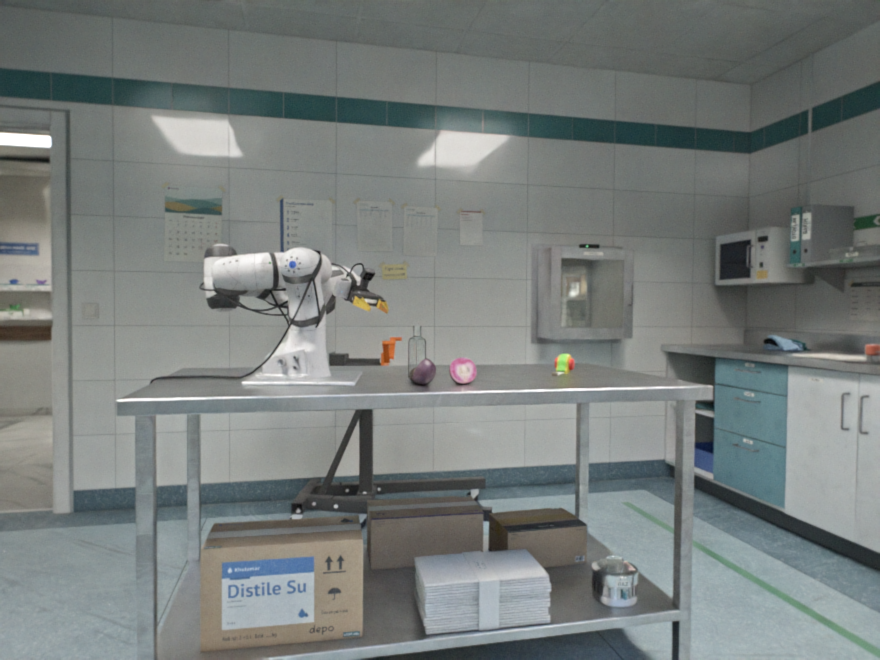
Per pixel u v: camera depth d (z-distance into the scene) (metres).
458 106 3.724
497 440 3.843
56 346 3.256
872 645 2.036
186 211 3.391
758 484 3.243
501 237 3.810
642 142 4.008
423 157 3.684
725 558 2.751
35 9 3.199
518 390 1.641
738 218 4.188
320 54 3.531
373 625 1.718
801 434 2.964
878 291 3.255
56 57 3.227
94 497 3.326
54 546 2.830
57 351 3.257
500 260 3.813
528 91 3.821
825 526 2.828
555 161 3.876
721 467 3.528
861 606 2.309
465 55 3.724
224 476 3.480
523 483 3.886
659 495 3.694
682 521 1.808
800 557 2.769
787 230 3.611
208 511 3.337
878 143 3.259
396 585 1.969
